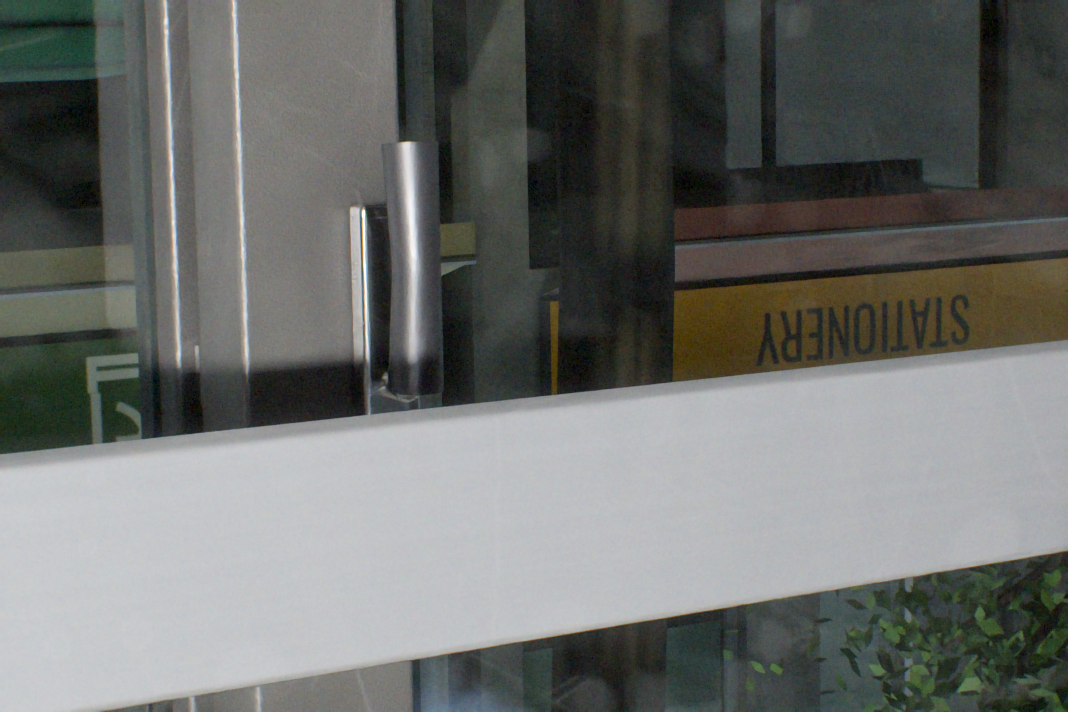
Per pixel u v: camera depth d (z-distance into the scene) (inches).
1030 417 17.54
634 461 15.81
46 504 13.78
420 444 14.98
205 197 23.16
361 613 14.90
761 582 16.45
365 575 14.88
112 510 13.99
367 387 23.04
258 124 22.47
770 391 16.31
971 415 17.25
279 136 22.60
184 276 23.86
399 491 14.94
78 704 14.01
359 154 23.04
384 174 22.44
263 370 22.78
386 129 23.16
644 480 15.87
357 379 23.15
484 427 15.20
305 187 22.79
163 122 23.65
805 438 16.51
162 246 23.97
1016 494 17.55
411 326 22.39
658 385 16.14
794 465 16.49
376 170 23.15
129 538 14.06
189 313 23.93
